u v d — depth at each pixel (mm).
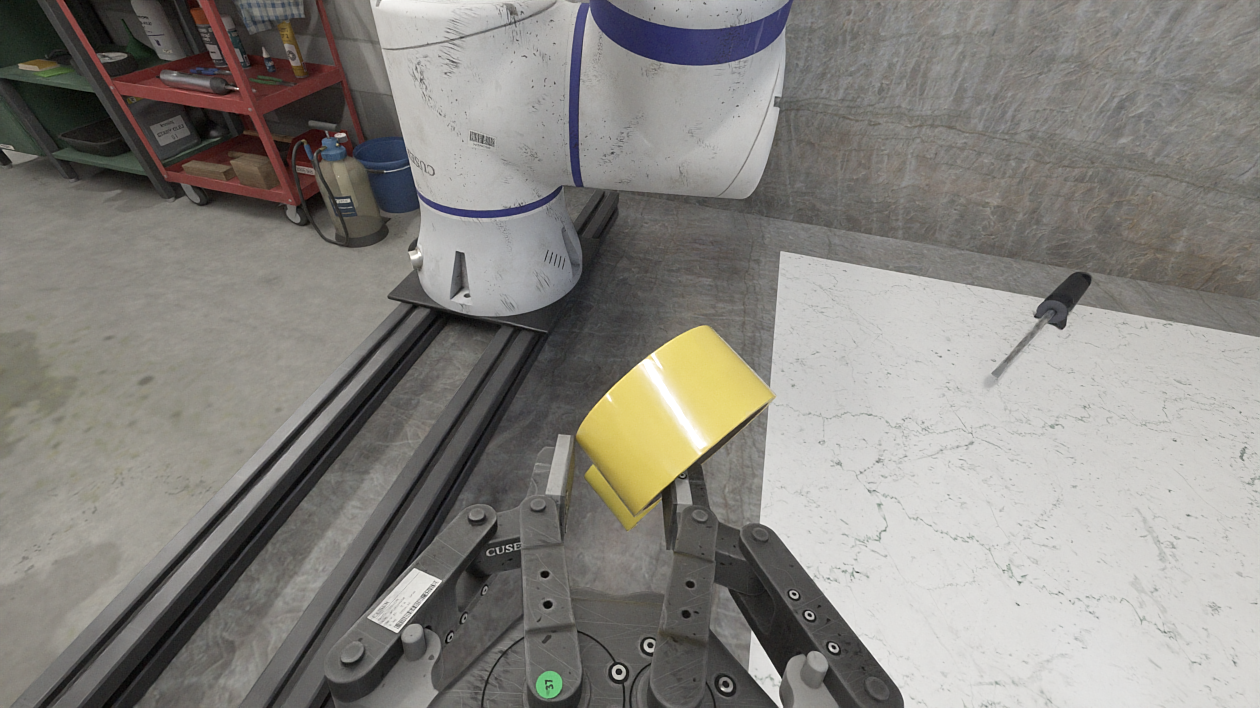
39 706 296
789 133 743
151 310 1693
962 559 423
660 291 678
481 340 595
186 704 331
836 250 771
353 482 453
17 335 1581
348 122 2283
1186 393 576
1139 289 727
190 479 1246
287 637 326
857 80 676
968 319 659
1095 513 459
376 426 499
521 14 397
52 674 306
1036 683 358
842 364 588
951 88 654
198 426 1361
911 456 497
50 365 1496
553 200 531
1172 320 676
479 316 556
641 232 787
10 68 2004
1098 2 565
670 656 112
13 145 2204
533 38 408
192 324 1651
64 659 312
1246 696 358
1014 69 623
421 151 464
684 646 114
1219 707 352
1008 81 633
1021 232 745
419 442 487
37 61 2030
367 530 380
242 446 1321
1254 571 425
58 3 1670
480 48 396
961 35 616
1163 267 724
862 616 387
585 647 121
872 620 385
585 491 456
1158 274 732
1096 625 389
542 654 111
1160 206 676
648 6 334
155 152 2162
